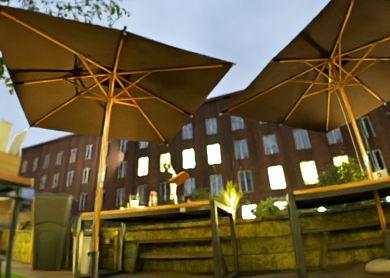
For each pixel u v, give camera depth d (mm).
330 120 3392
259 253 2840
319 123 3423
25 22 1608
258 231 2936
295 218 1787
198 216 2902
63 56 2116
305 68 2588
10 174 1160
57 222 3387
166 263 3212
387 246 1764
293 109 3077
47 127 3038
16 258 4311
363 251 2427
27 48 1835
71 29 1690
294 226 1770
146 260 3332
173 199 2773
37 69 2112
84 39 1856
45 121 2966
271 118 3145
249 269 2812
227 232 3070
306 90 2883
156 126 3396
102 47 2002
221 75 2250
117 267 3442
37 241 3239
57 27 1669
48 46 1928
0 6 1363
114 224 3921
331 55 2461
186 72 2353
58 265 3251
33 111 2689
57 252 3294
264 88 2692
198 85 2446
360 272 1864
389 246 1755
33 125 2939
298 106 3081
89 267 3026
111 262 3524
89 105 2931
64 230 3414
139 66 2395
